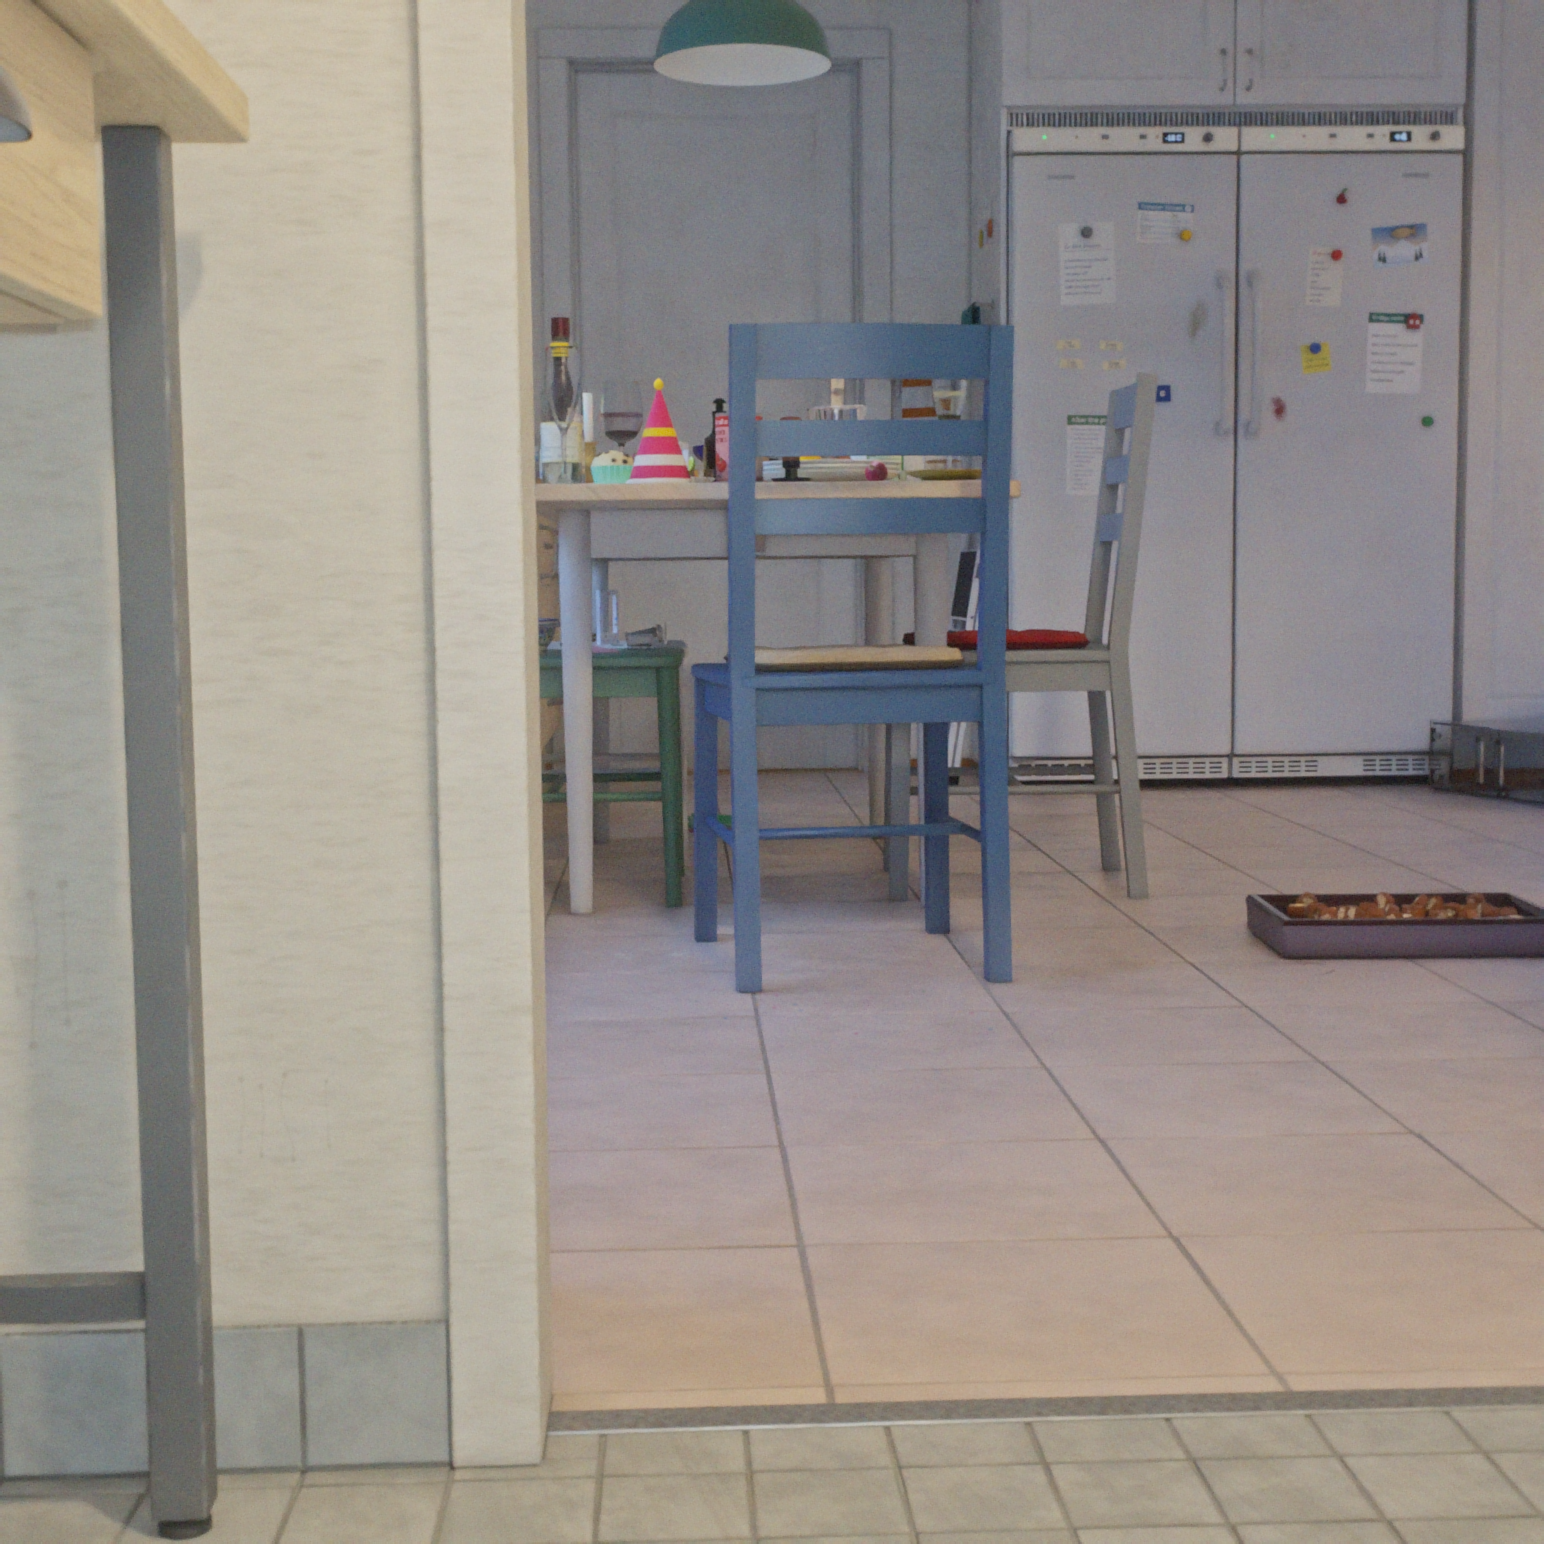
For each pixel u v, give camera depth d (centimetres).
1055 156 569.7
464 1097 145.0
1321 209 573.9
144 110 125.4
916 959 337.6
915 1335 171.9
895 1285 183.9
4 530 141.5
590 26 624.6
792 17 388.6
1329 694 585.4
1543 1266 187.5
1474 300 583.5
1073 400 575.2
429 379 140.8
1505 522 589.1
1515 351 585.2
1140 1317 175.7
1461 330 590.0
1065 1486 143.5
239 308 141.0
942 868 359.7
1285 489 580.0
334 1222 146.6
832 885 417.4
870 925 370.0
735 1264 190.0
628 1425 153.6
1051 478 576.7
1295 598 582.7
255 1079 145.4
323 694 143.4
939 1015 294.8
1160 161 570.8
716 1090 253.5
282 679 143.2
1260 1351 168.3
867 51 627.7
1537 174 581.3
